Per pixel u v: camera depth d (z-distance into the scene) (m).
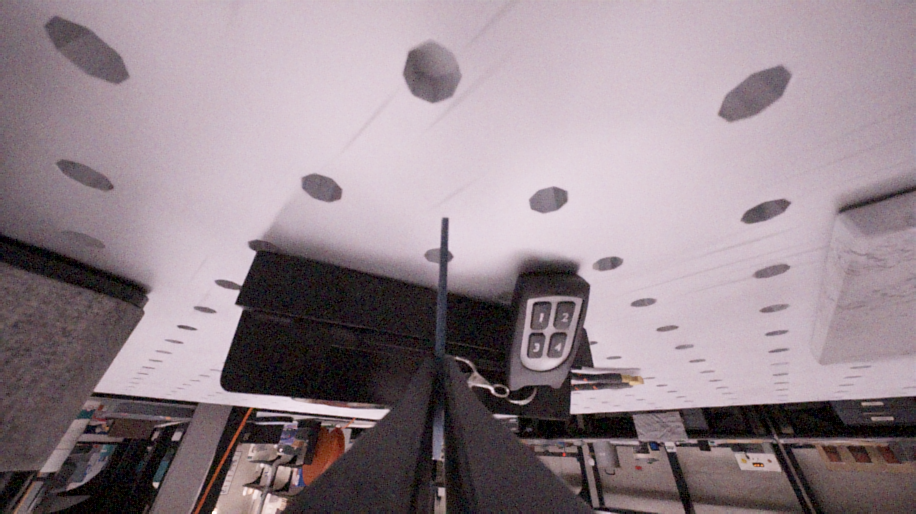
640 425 2.337
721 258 0.121
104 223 0.111
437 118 0.072
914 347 0.171
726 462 2.546
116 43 0.060
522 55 0.060
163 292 0.160
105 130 0.077
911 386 0.314
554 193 0.103
